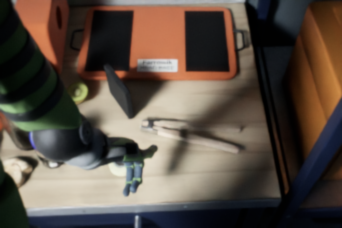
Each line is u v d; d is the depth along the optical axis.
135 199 0.853
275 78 1.233
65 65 1.051
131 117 0.955
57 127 0.520
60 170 0.887
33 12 0.941
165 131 0.926
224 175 0.887
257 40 1.296
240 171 0.893
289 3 1.229
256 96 1.007
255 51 1.325
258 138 0.940
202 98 1.000
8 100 0.457
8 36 0.416
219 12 1.149
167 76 1.021
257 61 1.300
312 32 0.958
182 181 0.878
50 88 0.486
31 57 0.447
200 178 0.882
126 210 0.871
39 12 0.942
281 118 1.153
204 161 0.905
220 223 0.998
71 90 0.964
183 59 1.053
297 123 1.093
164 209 0.876
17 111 0.479
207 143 0.914
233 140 0.936
